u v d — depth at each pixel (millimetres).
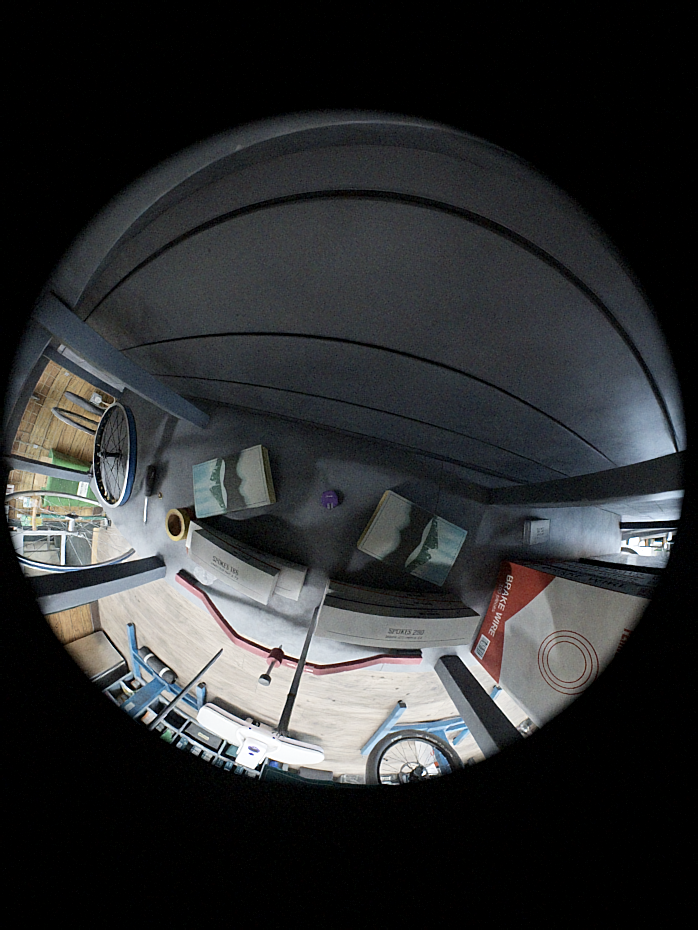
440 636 179
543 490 194
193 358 219
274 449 388
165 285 84
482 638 218
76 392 414
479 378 135
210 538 274
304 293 105
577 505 135
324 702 410
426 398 195
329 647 253
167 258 58
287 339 160
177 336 164
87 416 545
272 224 53
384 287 89
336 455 382
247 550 294
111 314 97
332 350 164
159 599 566
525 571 216
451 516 338
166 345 186
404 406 227
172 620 529
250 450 351
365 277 85
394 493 324
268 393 295
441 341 116
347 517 344
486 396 152
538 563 239
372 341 140
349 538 332
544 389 103
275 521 342
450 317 93
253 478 333
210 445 393
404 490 358
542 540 278
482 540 317
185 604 584
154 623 492
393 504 317
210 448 391
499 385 130
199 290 99
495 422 184
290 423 406
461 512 340
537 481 305
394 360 155
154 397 236
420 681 449
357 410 275
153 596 565
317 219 51
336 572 311
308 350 171
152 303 102
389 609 219
